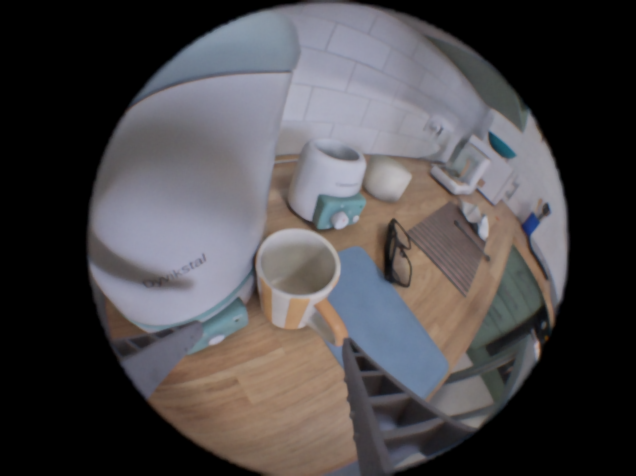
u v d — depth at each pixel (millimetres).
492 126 1055
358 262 347
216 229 108
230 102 64
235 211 117
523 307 779
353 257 351
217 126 68
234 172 96
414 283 354
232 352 201
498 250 575
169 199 69
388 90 498
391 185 464
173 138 53
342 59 358
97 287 138
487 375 1042
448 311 331
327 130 528
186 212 82
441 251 441
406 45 360
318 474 108
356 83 437
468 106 743
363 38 315
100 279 61
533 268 691
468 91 640
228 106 65
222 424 135
